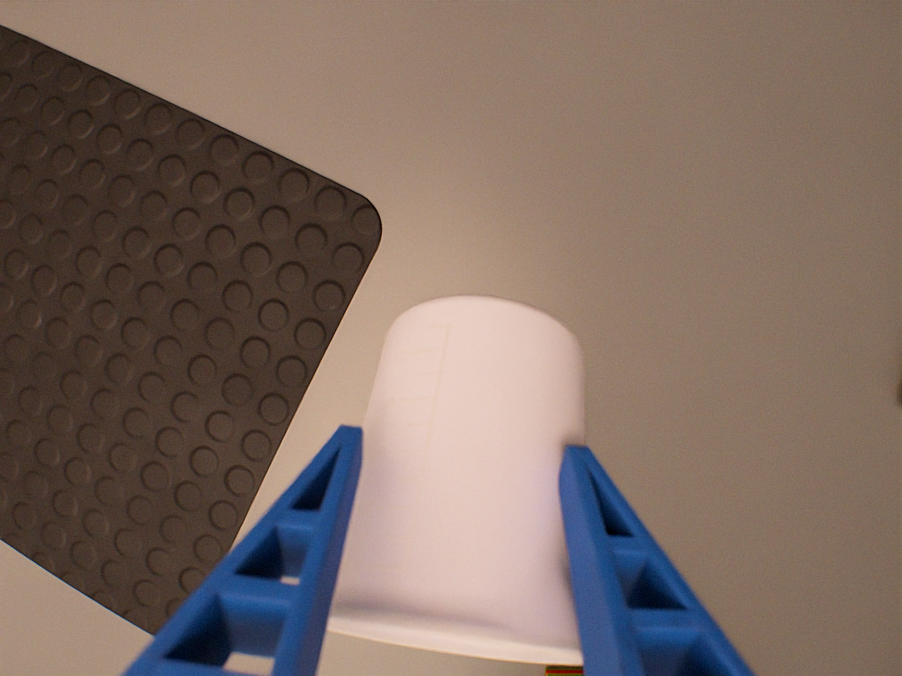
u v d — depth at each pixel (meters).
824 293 0.362
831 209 0.361
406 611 0.086
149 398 0.365
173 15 0.362
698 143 0.361
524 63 0.361
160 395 0.365
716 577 0.367
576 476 0.094
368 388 0.366
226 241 0.363
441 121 0.362
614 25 0.360
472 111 0.362
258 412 0.365
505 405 0.108
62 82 0.361
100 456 0.366
